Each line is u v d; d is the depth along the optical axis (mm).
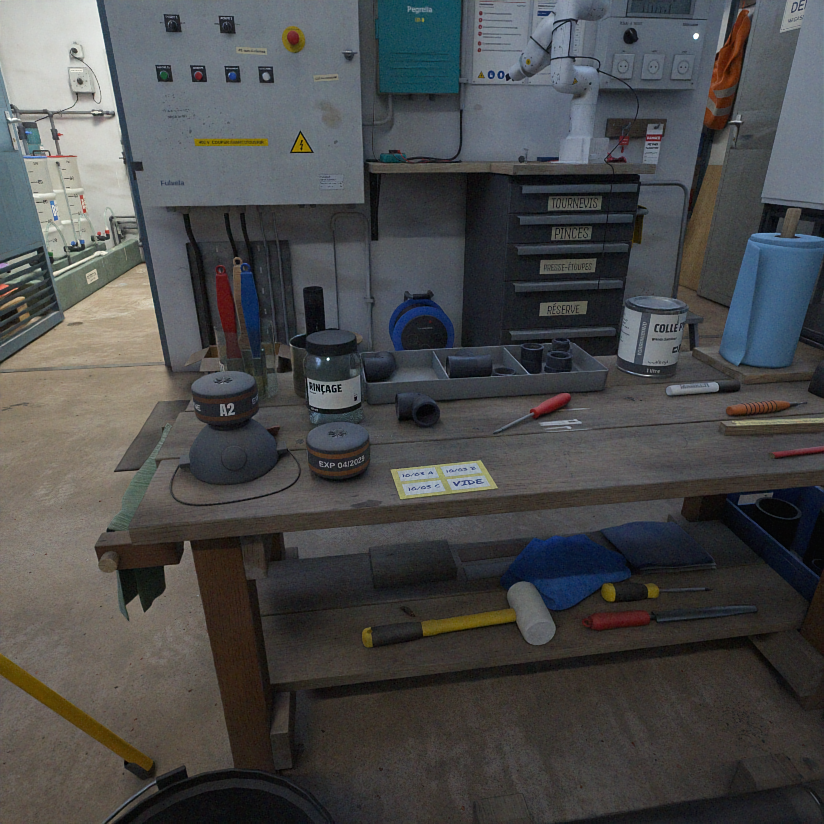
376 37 2081
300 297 2530
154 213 2311
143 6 1826
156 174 2024
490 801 791
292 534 1489
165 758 942
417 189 2416
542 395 988
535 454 797
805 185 2291
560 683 1071
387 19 2064
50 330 3188
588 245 1970
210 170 2043
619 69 2229
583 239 1988
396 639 952
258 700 816
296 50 1932
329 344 824
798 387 1018
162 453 804
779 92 3077
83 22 4373
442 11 2077
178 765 931
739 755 943
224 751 952
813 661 958
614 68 2225
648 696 1045
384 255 2508
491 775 914
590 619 988
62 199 4347
